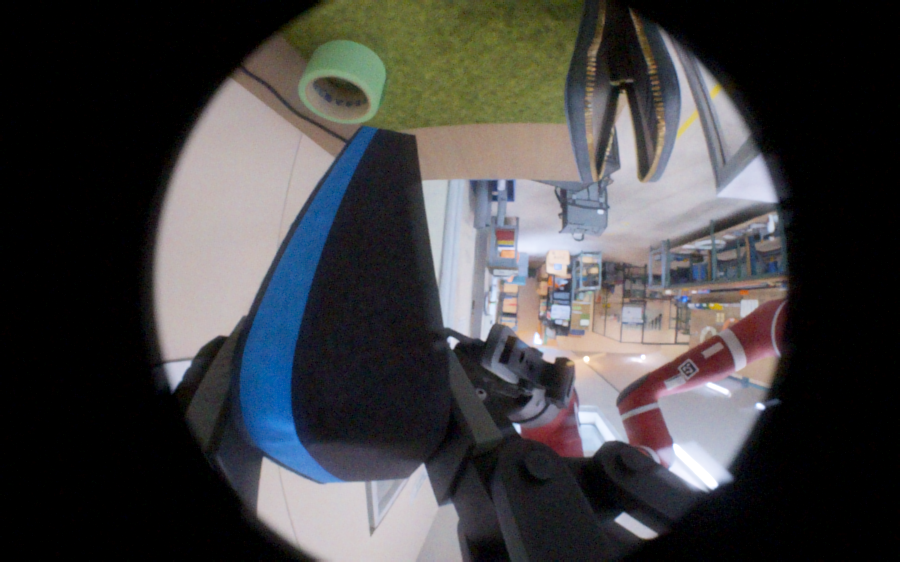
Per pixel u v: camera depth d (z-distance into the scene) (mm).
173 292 205
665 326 7635
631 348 7963
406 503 948
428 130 395
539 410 224
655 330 7832
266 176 333
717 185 457
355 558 519
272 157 337
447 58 243
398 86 289
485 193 1915
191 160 205
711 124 441
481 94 301
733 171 379
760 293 2040
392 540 779
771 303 362
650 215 2772
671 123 96
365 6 165
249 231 318
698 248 3141
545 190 2512
